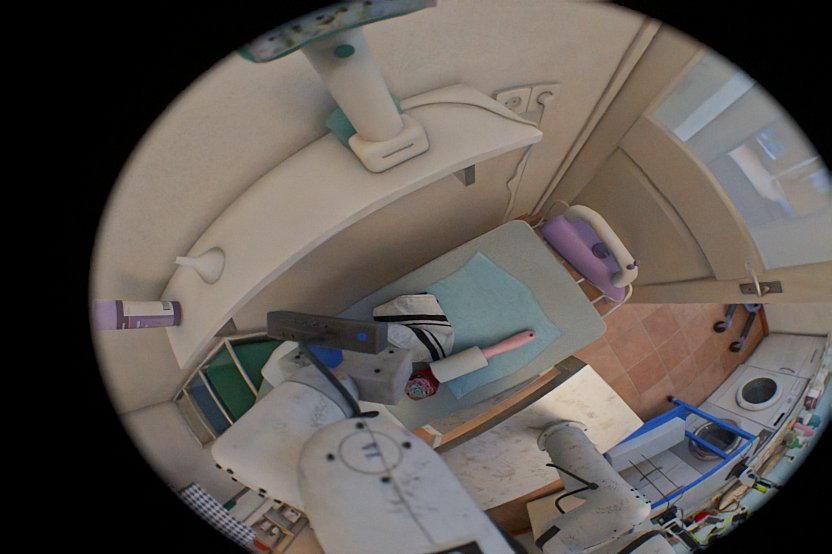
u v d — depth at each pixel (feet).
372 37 0.322
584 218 1.268
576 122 1.635
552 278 1.613
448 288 1.604
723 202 1.189
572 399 1.468
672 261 2.251
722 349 4.434
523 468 1.440
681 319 4.473
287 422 0.364
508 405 4.399
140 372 0.799
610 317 4.477
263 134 0.559
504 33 0.461
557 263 1.618
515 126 0.783
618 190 2.316
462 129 0.781
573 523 0.568
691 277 2.106
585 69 0.844
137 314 0.407
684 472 2.668
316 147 0.781
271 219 0.765
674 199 1.679
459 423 3.354
